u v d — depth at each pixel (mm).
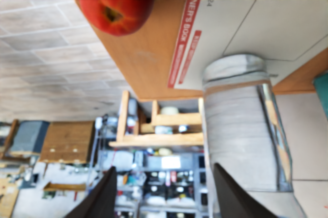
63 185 3517
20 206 3506
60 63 1798
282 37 215
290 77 305
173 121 2357
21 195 3596
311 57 248
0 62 1803
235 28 203
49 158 3347
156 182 3275
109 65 1813
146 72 299
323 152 516
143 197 2919
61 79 2097
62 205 3381
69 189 3409
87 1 127
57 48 1587
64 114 3297
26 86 2282
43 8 1208
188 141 1893
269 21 193
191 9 182
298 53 241
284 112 586
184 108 2887
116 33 150
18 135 3536
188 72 290
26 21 1314
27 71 1950
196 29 206
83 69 1890
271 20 192
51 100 2692
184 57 254
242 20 193
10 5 1192
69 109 3042
